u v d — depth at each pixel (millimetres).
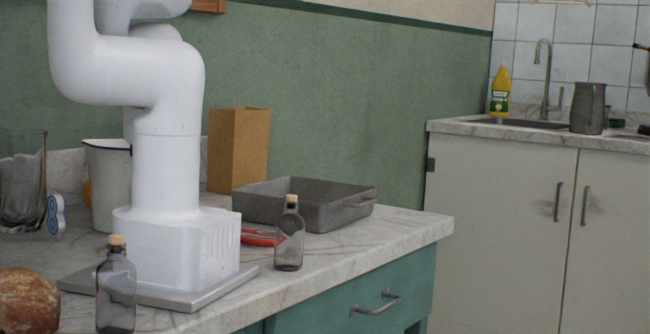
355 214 1391
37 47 1309
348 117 2264
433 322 2839
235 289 972
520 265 2654
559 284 2594
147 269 914
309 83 2058
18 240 1142
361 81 2303
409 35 2545
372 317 1268
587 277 2546
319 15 2057
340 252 1182
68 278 931
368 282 1238
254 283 1001
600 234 2511
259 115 1608
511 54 3184
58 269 1011
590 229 2525
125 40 900
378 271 1265
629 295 2485
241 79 1803
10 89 1275
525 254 2641
